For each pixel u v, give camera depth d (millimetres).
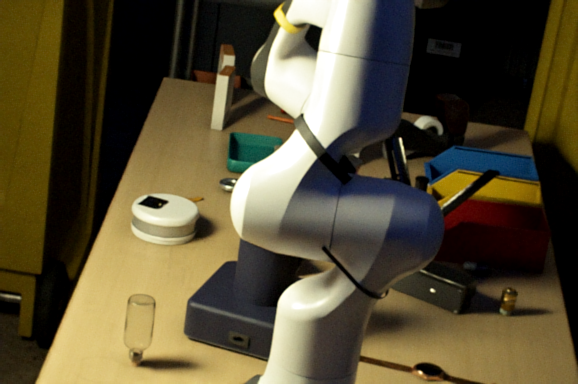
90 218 4276
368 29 1961
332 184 1997
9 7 3610
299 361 2057
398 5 1970
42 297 3843
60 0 3573
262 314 2417
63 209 4001
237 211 2012
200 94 3433
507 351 2550
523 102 6132
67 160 3947
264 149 3187
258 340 2405
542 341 2598
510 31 6092
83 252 4215
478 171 3036
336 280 2027
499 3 6052
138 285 2586
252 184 2003
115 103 5538
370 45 1962
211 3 5540
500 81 6124
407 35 1984
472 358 2513
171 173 3021
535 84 3629
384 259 1994
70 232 4165
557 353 2567
